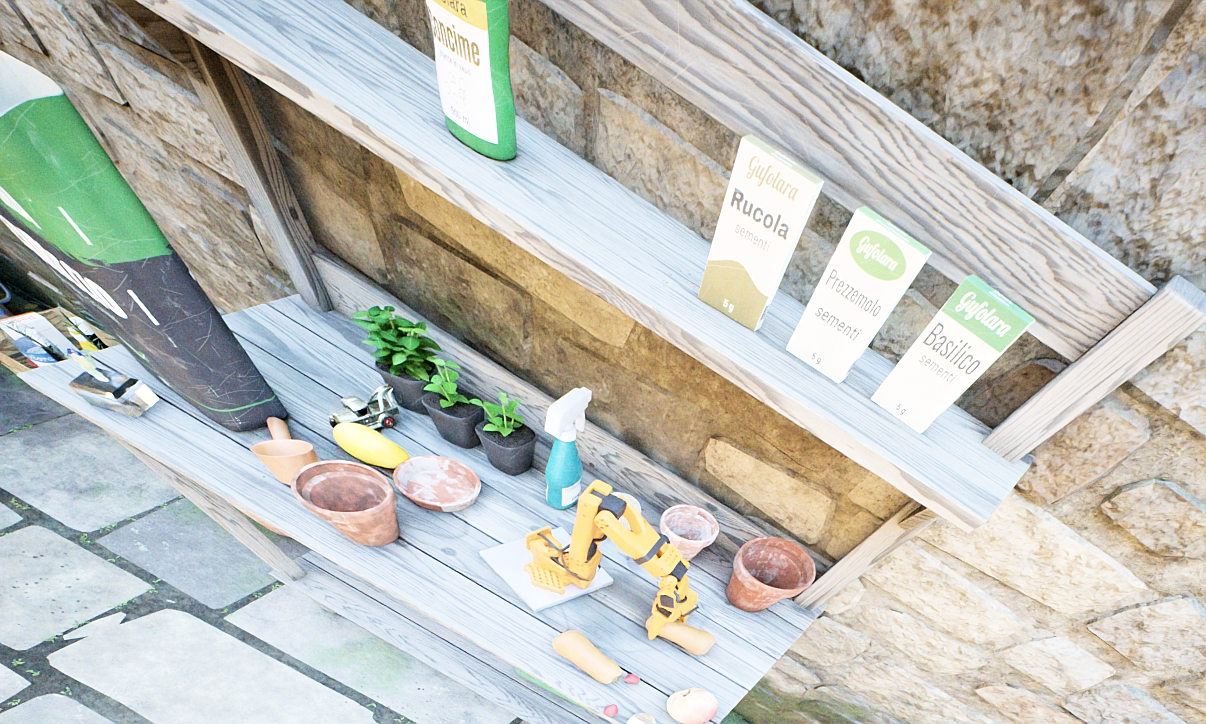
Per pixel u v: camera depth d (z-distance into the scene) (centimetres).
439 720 144.3
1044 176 35.5
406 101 43.2
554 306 65.1
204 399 64.7
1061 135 33.6
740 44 34.9
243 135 60.4
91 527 137.1
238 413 67.9
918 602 79.8
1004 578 67.9
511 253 61.5
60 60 69.4
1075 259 36.0
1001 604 72.5
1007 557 64.6
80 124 41.4
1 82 45.6
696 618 81.1
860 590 84.1
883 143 35.7
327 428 75.0
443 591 71.0
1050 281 37.6
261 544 108.3
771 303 47.5
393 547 71.2
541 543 68.1
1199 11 28.1
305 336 79.5
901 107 36.1
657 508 86.9
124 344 63.8
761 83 36.0
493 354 78.4
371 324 66.3
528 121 48.4
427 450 78.4
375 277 75.8
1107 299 37.0
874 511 68.8
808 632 102.8
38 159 41.4
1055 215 37.4
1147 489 49.5
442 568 72.2
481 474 79.5
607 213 45.4
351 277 75.0
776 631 84.6
